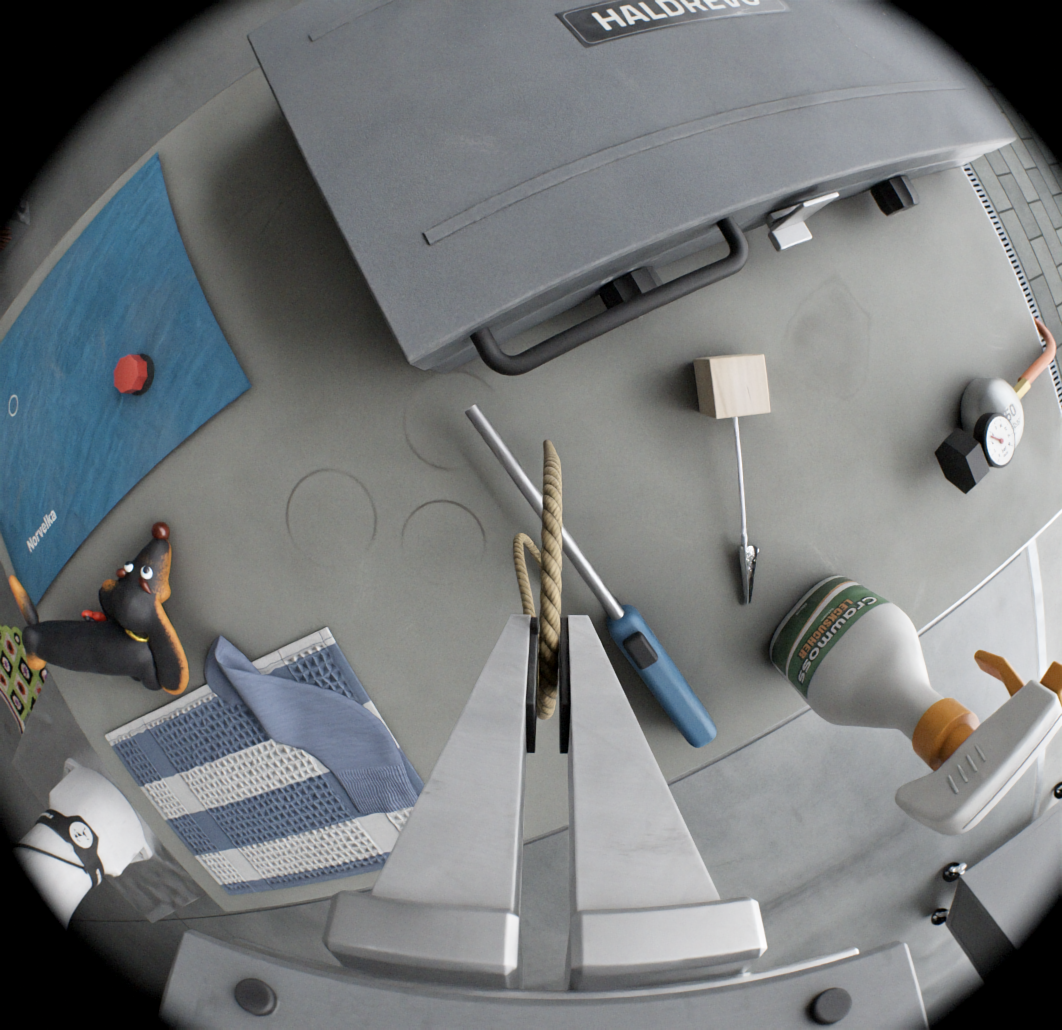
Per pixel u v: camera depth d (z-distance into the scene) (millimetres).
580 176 235
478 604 374
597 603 375
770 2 207
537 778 399
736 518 366
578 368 348
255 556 367
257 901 432
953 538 371
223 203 319
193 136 304
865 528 368
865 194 323
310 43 212
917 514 367
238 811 405
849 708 275
